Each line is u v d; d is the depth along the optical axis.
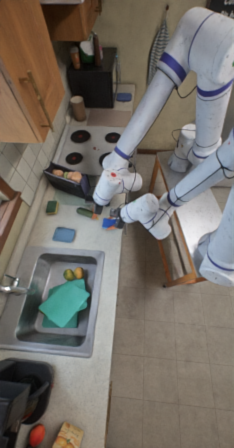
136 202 0.755
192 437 1.254
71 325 0.941
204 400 1.343
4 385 0.521
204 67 0.539
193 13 0.522
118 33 1.460
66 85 1.431
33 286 0.926
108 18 1.387
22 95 0.469
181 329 1.561
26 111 0.498
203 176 0.570
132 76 1.729
